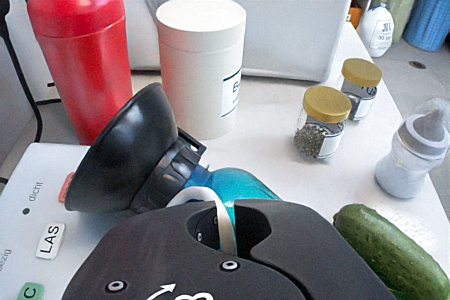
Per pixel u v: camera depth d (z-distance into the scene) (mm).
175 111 426
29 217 264
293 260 68
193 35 336
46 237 249
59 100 492
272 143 454
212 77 378
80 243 251
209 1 390
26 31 441
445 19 2438
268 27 475
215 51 355
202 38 339
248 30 481
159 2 453
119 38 295
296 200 390
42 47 277
